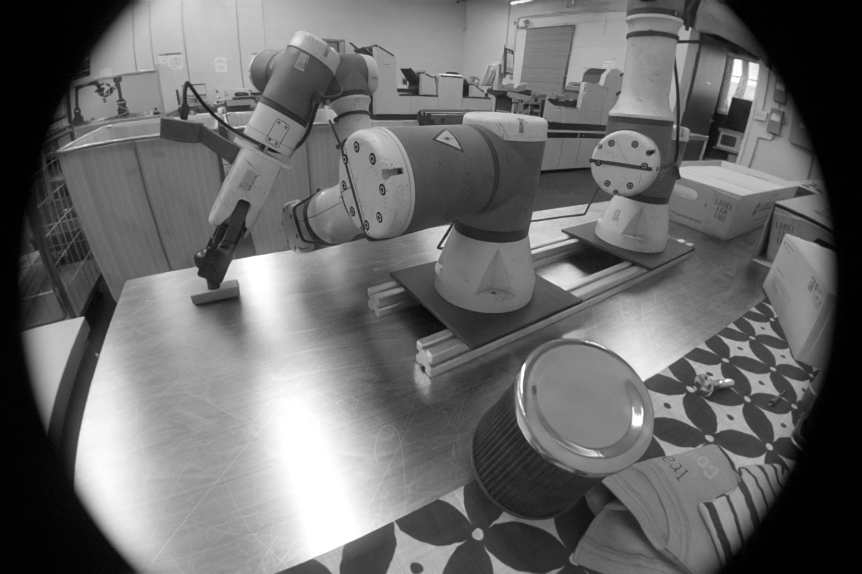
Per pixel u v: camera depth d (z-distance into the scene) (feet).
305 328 1.400
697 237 2.562
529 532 0.769
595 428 0.546
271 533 0.739
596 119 16.727
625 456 0.508
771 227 2.107
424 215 0.956
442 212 0.999
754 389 1.167
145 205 4.502
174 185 4.579
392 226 0.917
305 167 5.336
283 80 1.258
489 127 1.092
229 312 1.466
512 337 1.368
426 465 0.919
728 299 1.751
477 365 1.261
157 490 0.786
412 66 26.663
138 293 1.551
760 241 2.182
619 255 1.892
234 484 0.831
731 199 2.302
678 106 1.529
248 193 1.292
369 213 0.959
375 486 0.860
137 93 13.990
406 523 0.781
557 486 0.588
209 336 1.323
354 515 0.793
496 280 1.328
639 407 0.562
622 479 0.819
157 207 4.600
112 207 4.279
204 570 0.646
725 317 1.597
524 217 1.250
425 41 26.185
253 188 1.295
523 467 0.610
